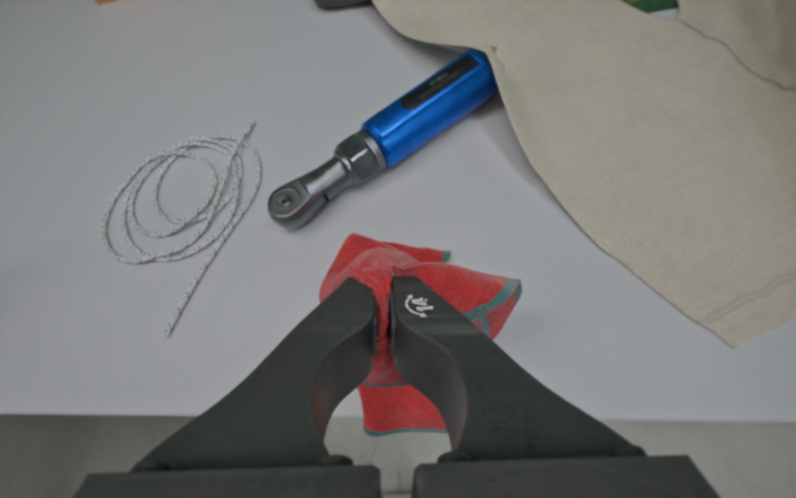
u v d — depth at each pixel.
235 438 0.063
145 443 1.000
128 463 0.986
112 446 1.012
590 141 0.274
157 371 0.261
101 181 0.351
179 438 0.063
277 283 0.273
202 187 0.325
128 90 0.403
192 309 0.277
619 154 0.265
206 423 0.066
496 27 0.335
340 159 0.266
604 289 0.231
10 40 0.494
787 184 0.232
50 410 0.263
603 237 0.242
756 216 0.231
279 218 0.262
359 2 0.384
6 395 0.274
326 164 0.269
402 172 0.295
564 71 0.305
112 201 0.332
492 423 0.067
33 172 0.374
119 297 0.293
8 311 0.306
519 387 0.074
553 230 0.253
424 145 0.302
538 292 0.238
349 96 0.340
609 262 0.237
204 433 0.064
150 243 0.310
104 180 0.351
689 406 0.199
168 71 0.404
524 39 0.325
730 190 0.241
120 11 0.475
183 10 0.450
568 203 0.253
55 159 0.376
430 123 0.271
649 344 0.214
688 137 0.261
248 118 0.351
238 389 0.073
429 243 0.265
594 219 0.248
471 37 0.336
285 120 0.342
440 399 0.092
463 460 0.054
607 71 0.298
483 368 0.079
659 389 0.204
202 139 0.340
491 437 0.064
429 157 0.296
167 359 0.264
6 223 0.350
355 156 0.262
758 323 0.207
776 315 0.207
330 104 0.340
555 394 0.073
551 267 0.243
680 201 0.243
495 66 0.272
